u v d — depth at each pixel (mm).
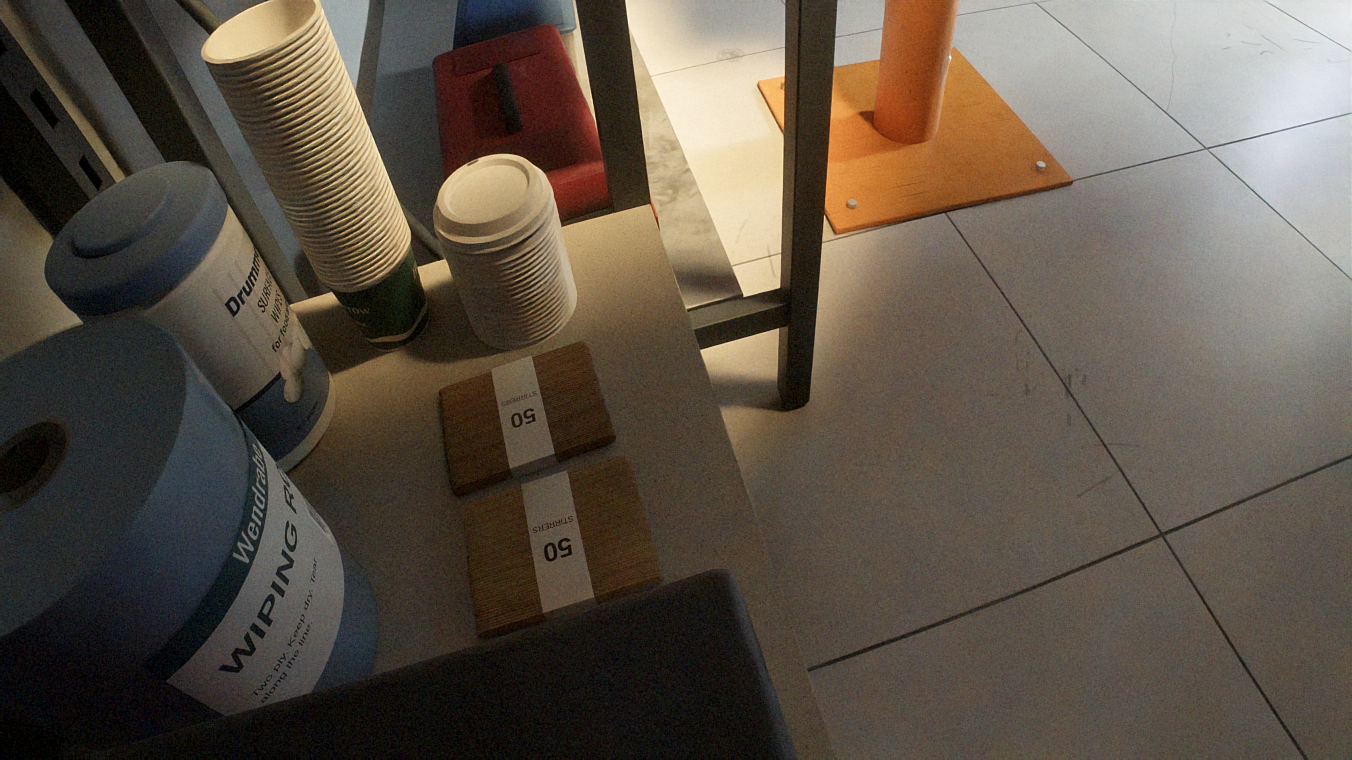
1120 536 904
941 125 1457
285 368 441
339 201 427
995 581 891
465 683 148
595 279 557
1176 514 911
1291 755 719
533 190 462
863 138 1451
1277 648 789
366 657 381
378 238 460
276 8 398
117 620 233
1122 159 1368
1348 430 952
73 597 216
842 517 971
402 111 1318
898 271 1234
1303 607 813
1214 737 742
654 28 1847
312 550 341
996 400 1056
